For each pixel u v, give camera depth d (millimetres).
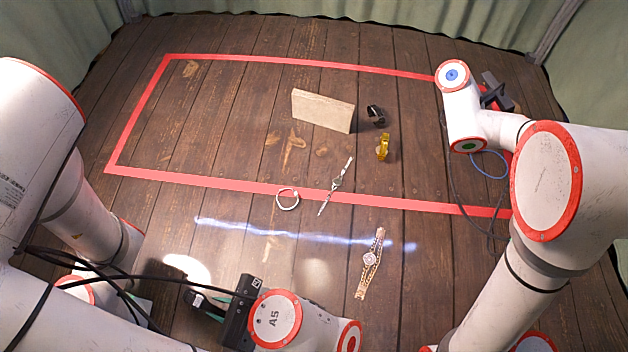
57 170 272
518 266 316
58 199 292
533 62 1213
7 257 228
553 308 702
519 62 1215
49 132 247
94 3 1071
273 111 1022
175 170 909
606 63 855
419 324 705
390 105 1044
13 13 772
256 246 803
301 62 1141
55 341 215
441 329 696
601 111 865
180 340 677
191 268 768
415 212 854
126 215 834
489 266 773
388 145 962
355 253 797
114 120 1006
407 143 968
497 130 609
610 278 736
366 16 1267
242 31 1240
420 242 811
